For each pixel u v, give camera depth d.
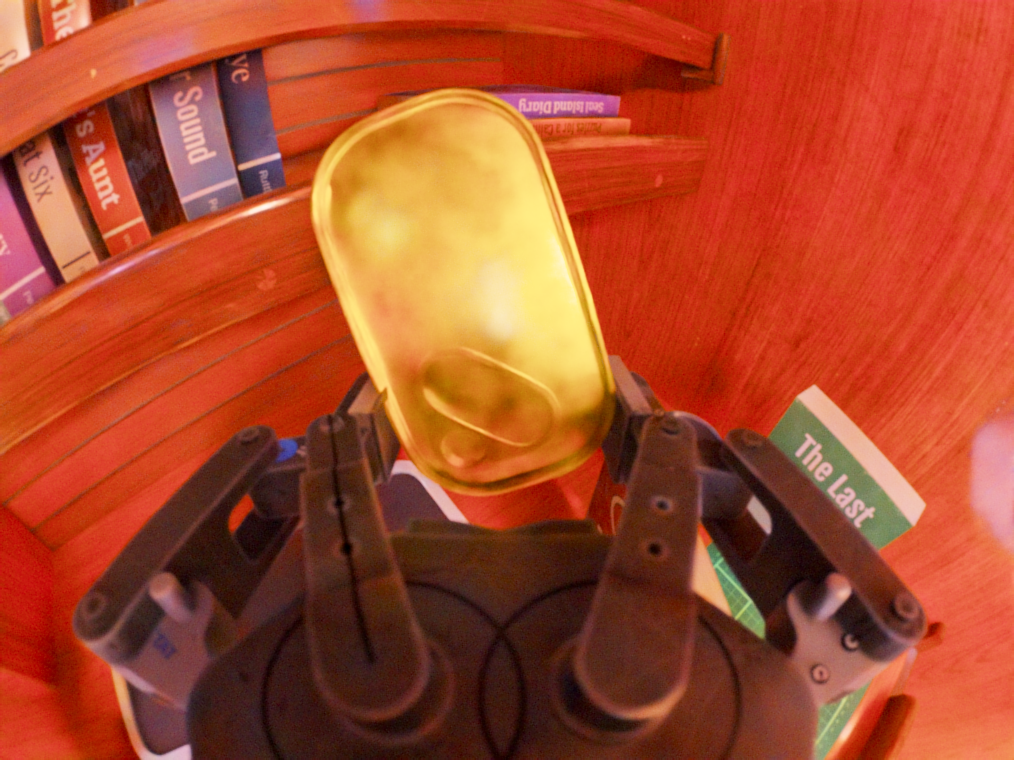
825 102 0.190
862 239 0.217
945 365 0.189
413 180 0.084
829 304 0.262
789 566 0.058
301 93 0.299
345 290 0.090
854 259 0.229
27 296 0.094
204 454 0.383
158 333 0.130
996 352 0.149
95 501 0.292
